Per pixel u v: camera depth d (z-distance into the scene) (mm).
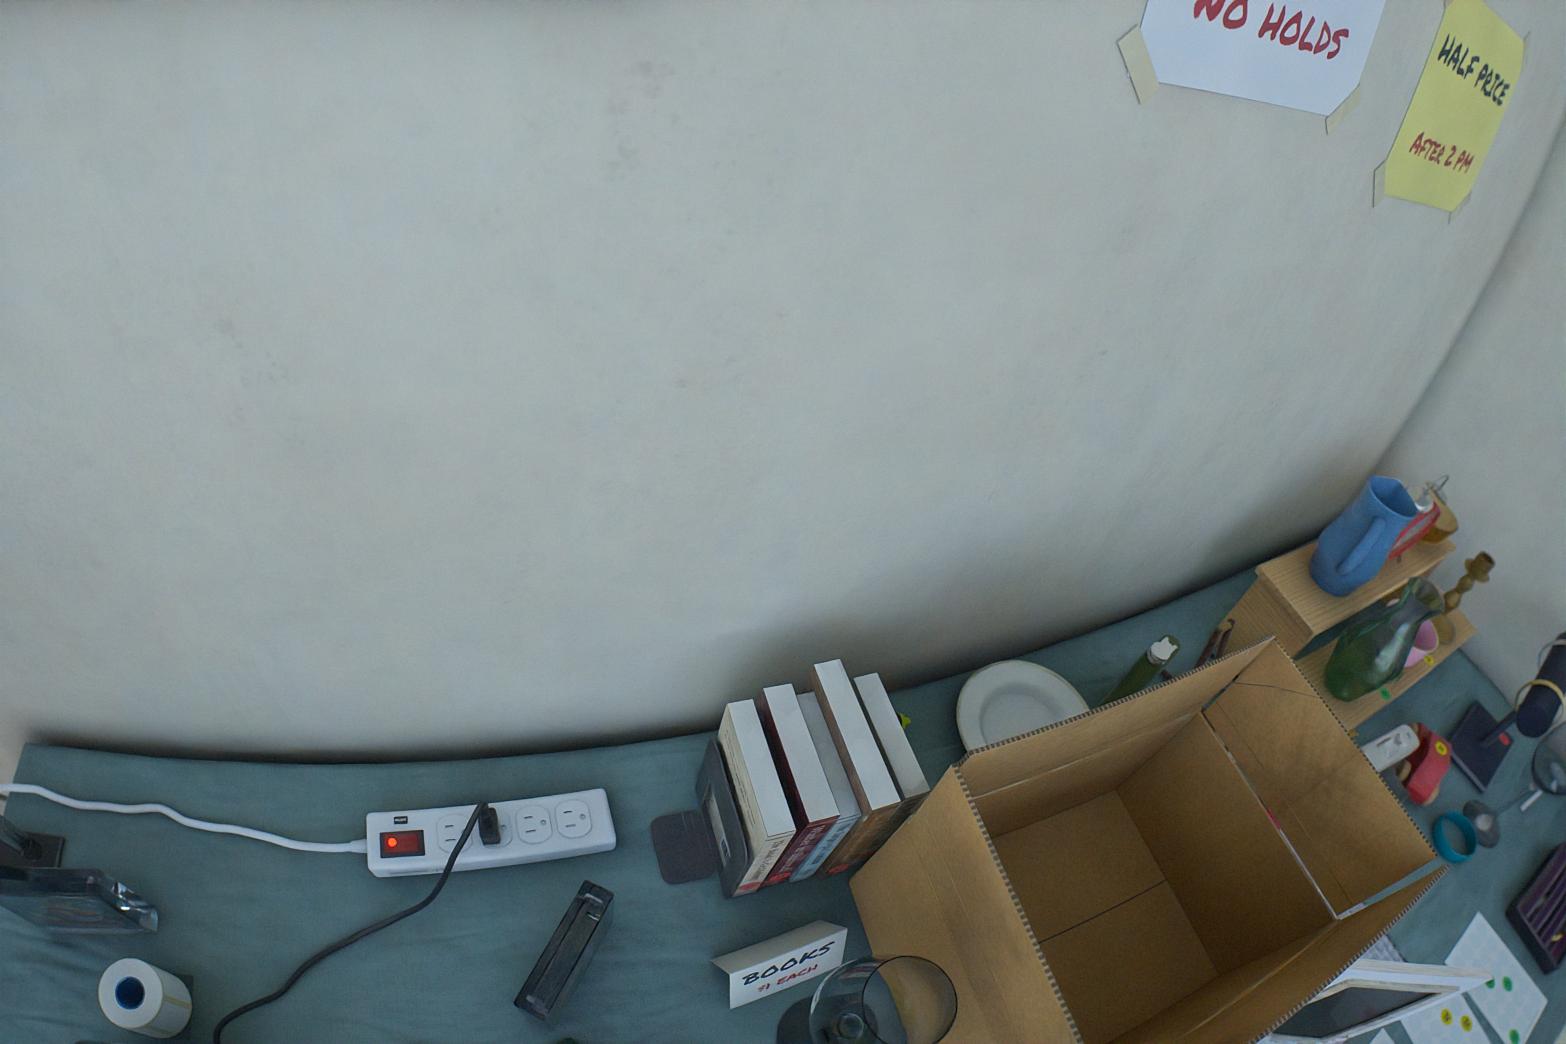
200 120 271
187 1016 286
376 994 358
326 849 437
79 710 433
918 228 414
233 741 499
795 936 449
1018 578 679
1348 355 697
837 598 593
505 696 547
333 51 278
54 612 375
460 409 388
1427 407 880
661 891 486
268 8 260
